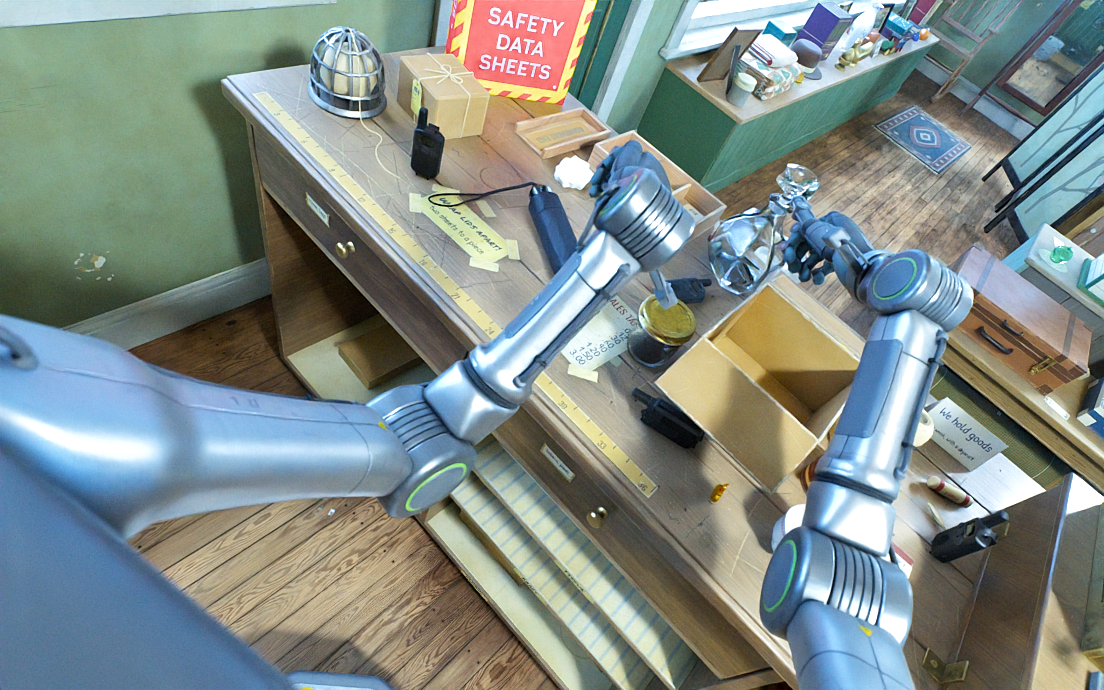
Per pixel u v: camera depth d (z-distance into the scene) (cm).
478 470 107.5
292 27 127.0
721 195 305.0
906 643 73.3
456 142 103.9
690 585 77.6
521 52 111.1
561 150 111.6
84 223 125.1
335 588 139.0
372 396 159.4
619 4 206.7
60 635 10.7
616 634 116.2
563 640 138.2
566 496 88.8
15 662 10.3
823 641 42.5
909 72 470.2
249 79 95.7
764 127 285.9
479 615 145.9
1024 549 79.4
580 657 137.3
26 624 10.6
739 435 69.7
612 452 75.6
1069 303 231.1
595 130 121.0
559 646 137.2
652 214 50.6
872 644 42.3
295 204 104.7
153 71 113.5
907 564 79.6
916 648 73.3
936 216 378.0
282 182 103.9
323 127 94.7
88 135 113.4
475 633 143.2
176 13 107.8
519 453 92.4
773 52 263.9
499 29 106.3
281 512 145.0
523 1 103.3
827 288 285.7
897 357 55.5
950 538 80.7
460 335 81.2
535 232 96.5
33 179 112.0
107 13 100.4
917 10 436.2
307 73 101.7
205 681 11.1
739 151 285.0
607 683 135.8
